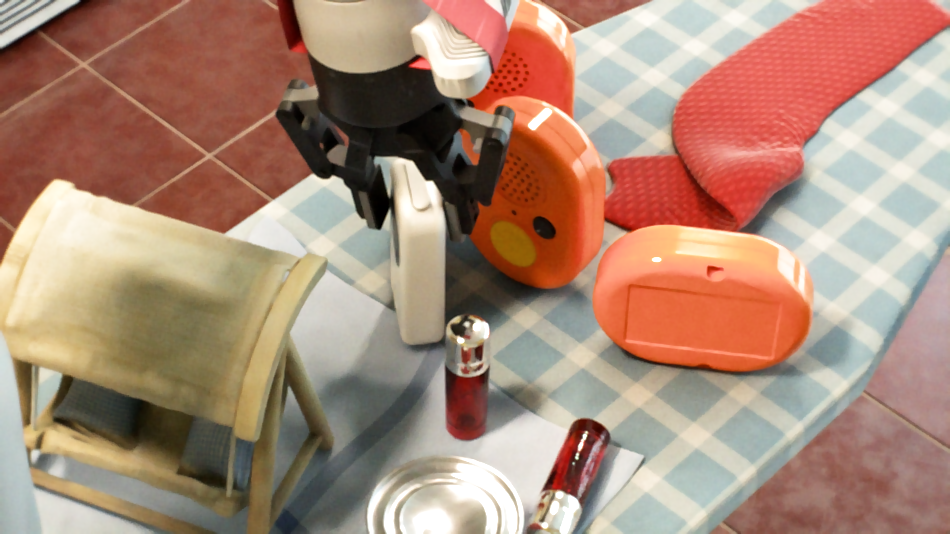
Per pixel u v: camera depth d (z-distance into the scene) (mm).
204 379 1132
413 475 1205
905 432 2412
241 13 2916
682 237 1260
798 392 1299
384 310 1343
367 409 1289
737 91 1479
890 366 2481
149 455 1227
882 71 1498
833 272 1368
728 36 1527
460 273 1367
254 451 1165
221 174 2699
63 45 2872
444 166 1218
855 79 1491
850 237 1390
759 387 1302
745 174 1389
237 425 1125
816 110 1469
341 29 1108
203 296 1137
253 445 1205
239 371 1122
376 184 1268
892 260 1375
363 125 1165
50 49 2867
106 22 2905
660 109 1473
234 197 2671
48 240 1161
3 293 1156
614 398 1296
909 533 2314
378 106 1151
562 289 1358
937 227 1396
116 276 1146
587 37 1525
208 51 2862
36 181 2691
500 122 1189
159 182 2689
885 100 1481
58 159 2719
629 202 1405
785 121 1459
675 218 1394
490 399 1293
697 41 1523
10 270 1157
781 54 1507
